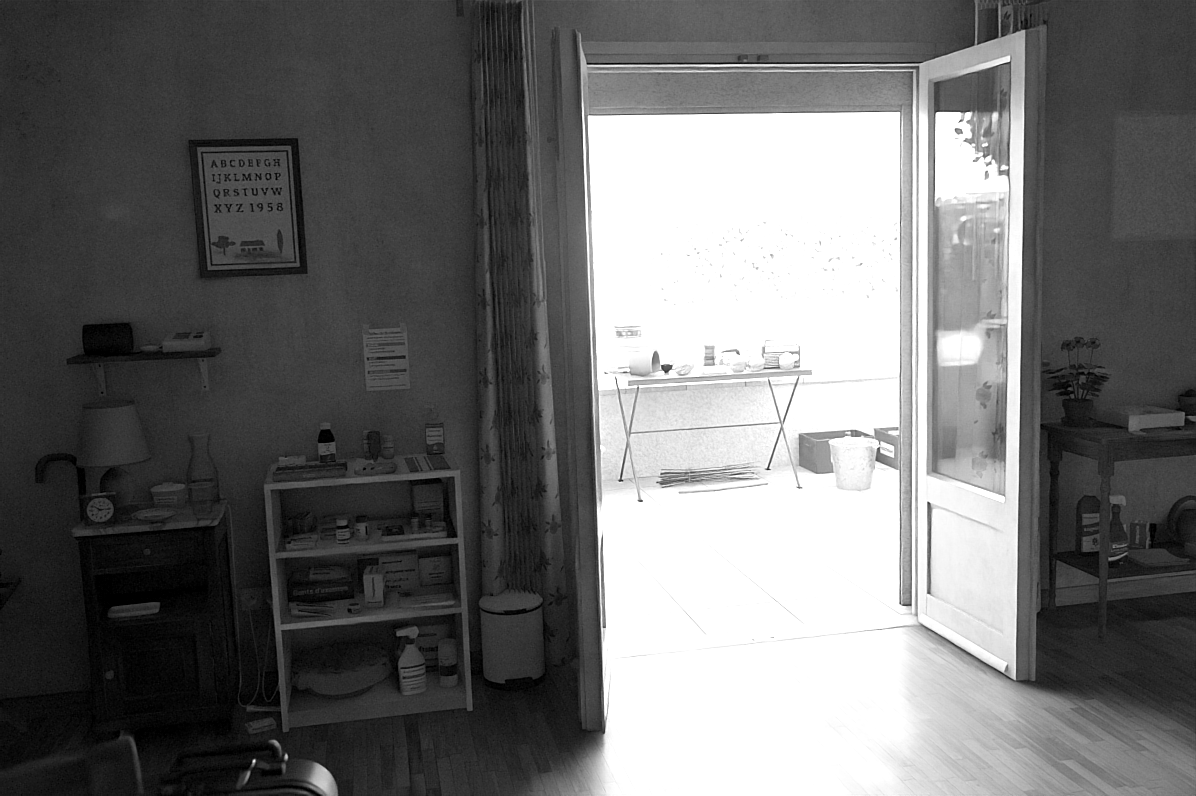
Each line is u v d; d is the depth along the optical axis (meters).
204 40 3.652
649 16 3.933
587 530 3.429
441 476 3.609
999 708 3.600
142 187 3.669
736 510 6.382
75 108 3.599
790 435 7.560
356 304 3.853
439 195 3.864
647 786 3.165
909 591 4.630
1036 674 3.865
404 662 3.710
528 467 3.881
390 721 3.667
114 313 3.700
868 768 3.225
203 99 3.673
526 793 3.149
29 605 3.760
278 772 2.061
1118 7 4.290
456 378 3.954
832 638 4.284
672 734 3.495
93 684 3.499
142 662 3.523
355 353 3.873
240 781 2.026
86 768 1.160
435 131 3.835
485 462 3.859
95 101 3.609
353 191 3.805
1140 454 4.106
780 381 7.481
